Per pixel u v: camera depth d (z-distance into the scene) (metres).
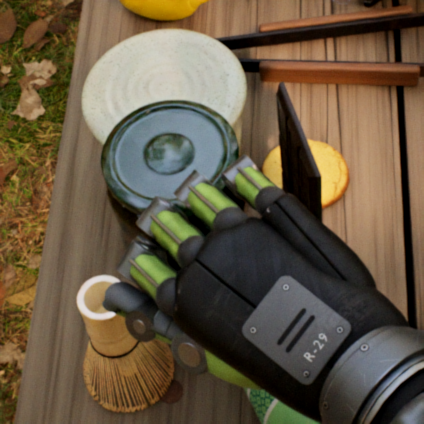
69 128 0.849
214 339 0.479
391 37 0.867
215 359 0.492
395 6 0.932
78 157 0.832
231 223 0.488
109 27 0.905
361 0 0.892
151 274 0.509
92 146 0.837
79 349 0.740
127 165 0.638
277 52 0.870
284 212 0.484
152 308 0.520
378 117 0.824
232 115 0.733
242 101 0.740
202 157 0.636
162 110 0.659
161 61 0.766
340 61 0.832
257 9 0.899
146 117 0.657
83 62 0.886
